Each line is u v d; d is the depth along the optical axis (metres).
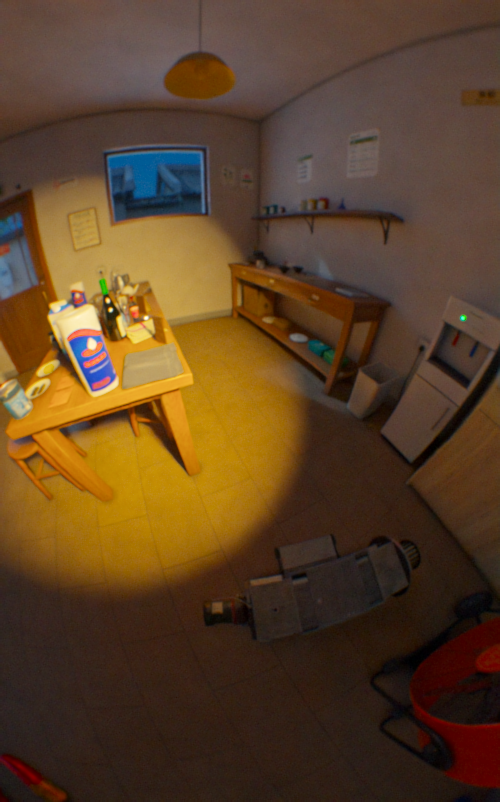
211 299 2.740
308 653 0.425
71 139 0.735
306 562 0.659
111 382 0.585
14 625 0.304
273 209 1.743
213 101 0.831
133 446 1.256
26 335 1.829
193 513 0.950
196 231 2.055
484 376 0.713
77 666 0.282
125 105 0.658
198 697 0.285
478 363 0.620
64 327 0.413
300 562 0.662
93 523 0.849
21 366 1.982
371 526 0.834
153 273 2.192
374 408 1.409
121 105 0.641
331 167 1.023
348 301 1.098
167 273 2.266
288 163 1.340
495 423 0.460
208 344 2.286
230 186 1.787
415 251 0.870
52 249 1.444
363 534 0.810
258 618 0.443
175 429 0.838
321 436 1.313
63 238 1.436
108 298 0.741
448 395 0.753
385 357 1.418
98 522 0.858
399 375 1.243
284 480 1.089
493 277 0.493
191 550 0.806
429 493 0.806
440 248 0.710
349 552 0.753
